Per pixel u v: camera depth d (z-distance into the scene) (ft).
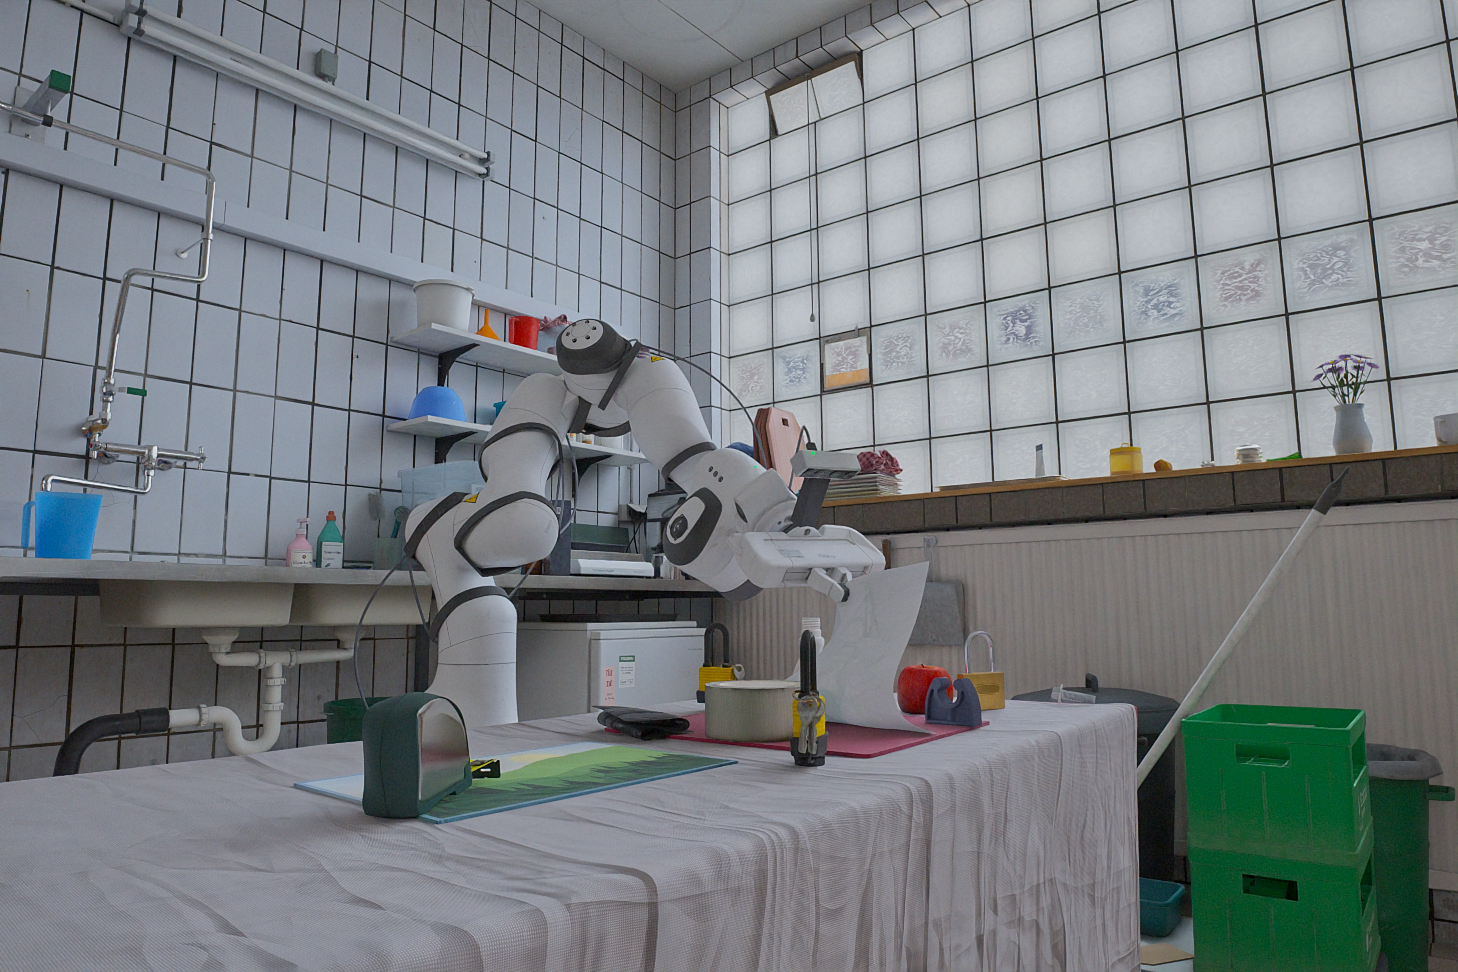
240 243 9.216
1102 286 10.670
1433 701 7.700
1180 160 10.246
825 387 13.027
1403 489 7.918
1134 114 10.613
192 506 8.658
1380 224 8.969
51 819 1.761
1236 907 5.824
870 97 12.972
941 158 12.165
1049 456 10.878
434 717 1.869
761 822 1.721
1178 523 9.126
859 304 12.752
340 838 1.647
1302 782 5.670
